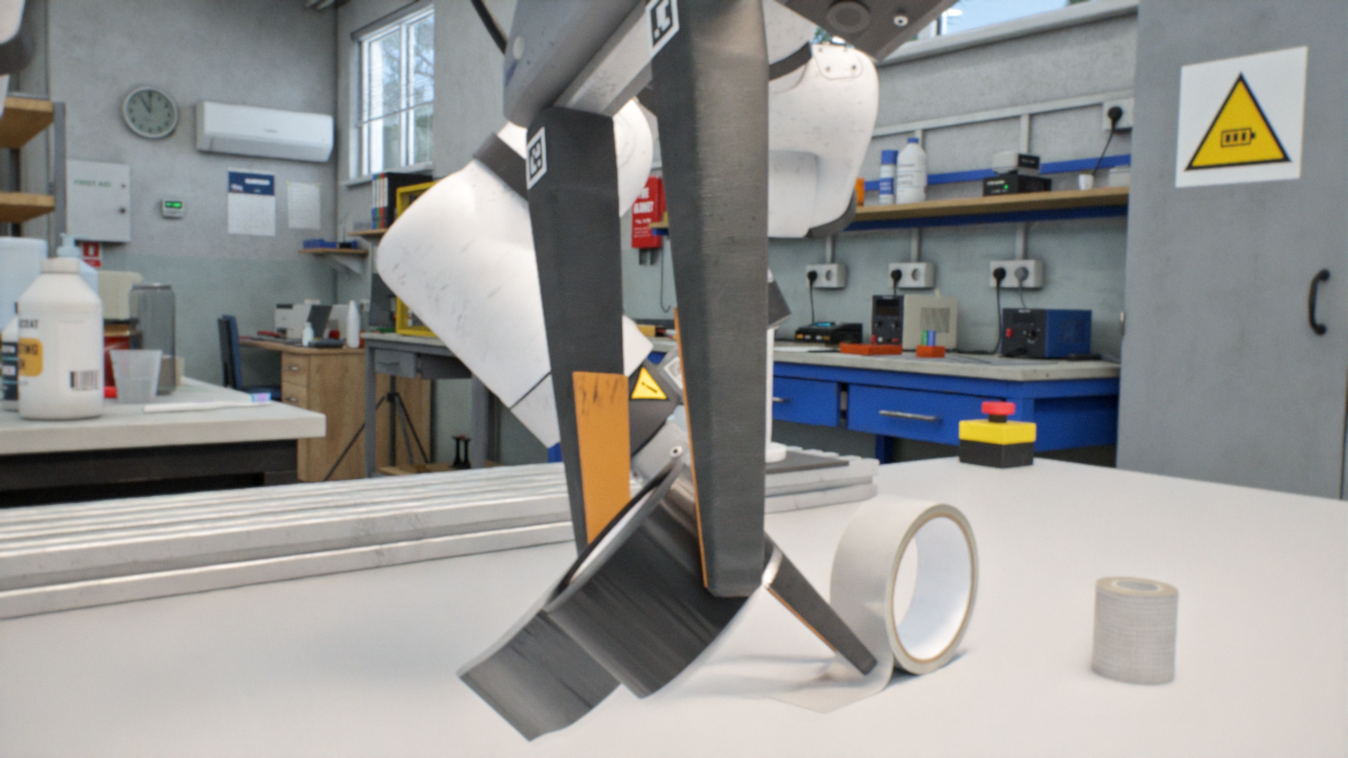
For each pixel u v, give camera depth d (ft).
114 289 6.549
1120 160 9.398
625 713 1.750
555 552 2.861
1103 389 8.288
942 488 4.030
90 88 21.800
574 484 0.861
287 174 24.172
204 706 1.739
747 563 0.690
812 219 3.526
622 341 0.905
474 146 19.369
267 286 24.071
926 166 10.690
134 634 2.096
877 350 9.359
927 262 11.156
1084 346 9.458
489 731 1.664
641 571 0.698
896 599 2.474
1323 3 6.644
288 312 23.093
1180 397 7.407
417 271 1.744
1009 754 1.622
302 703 1.761
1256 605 2.492
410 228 1.729
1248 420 7.050
